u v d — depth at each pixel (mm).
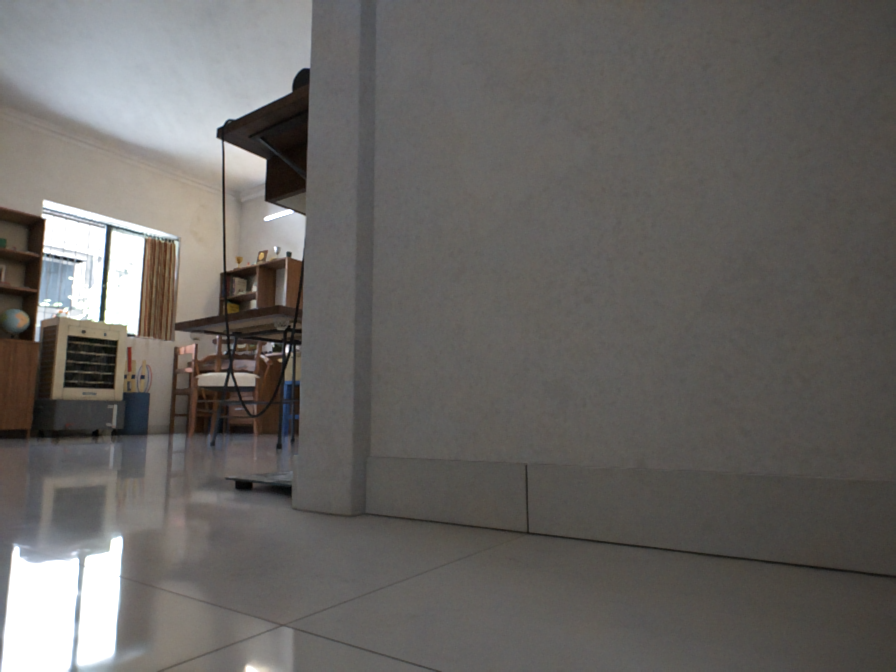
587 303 712
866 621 402
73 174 5380
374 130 958
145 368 5456
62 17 3823
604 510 660
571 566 555
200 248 6400
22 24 3889
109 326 5114
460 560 581
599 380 692
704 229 644
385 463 850
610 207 709
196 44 4107
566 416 711
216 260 6554
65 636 384
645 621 405
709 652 351
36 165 5132
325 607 439
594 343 701
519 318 764
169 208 6138
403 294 883
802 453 568
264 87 4647
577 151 743
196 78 4518
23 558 601
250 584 502
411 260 881
